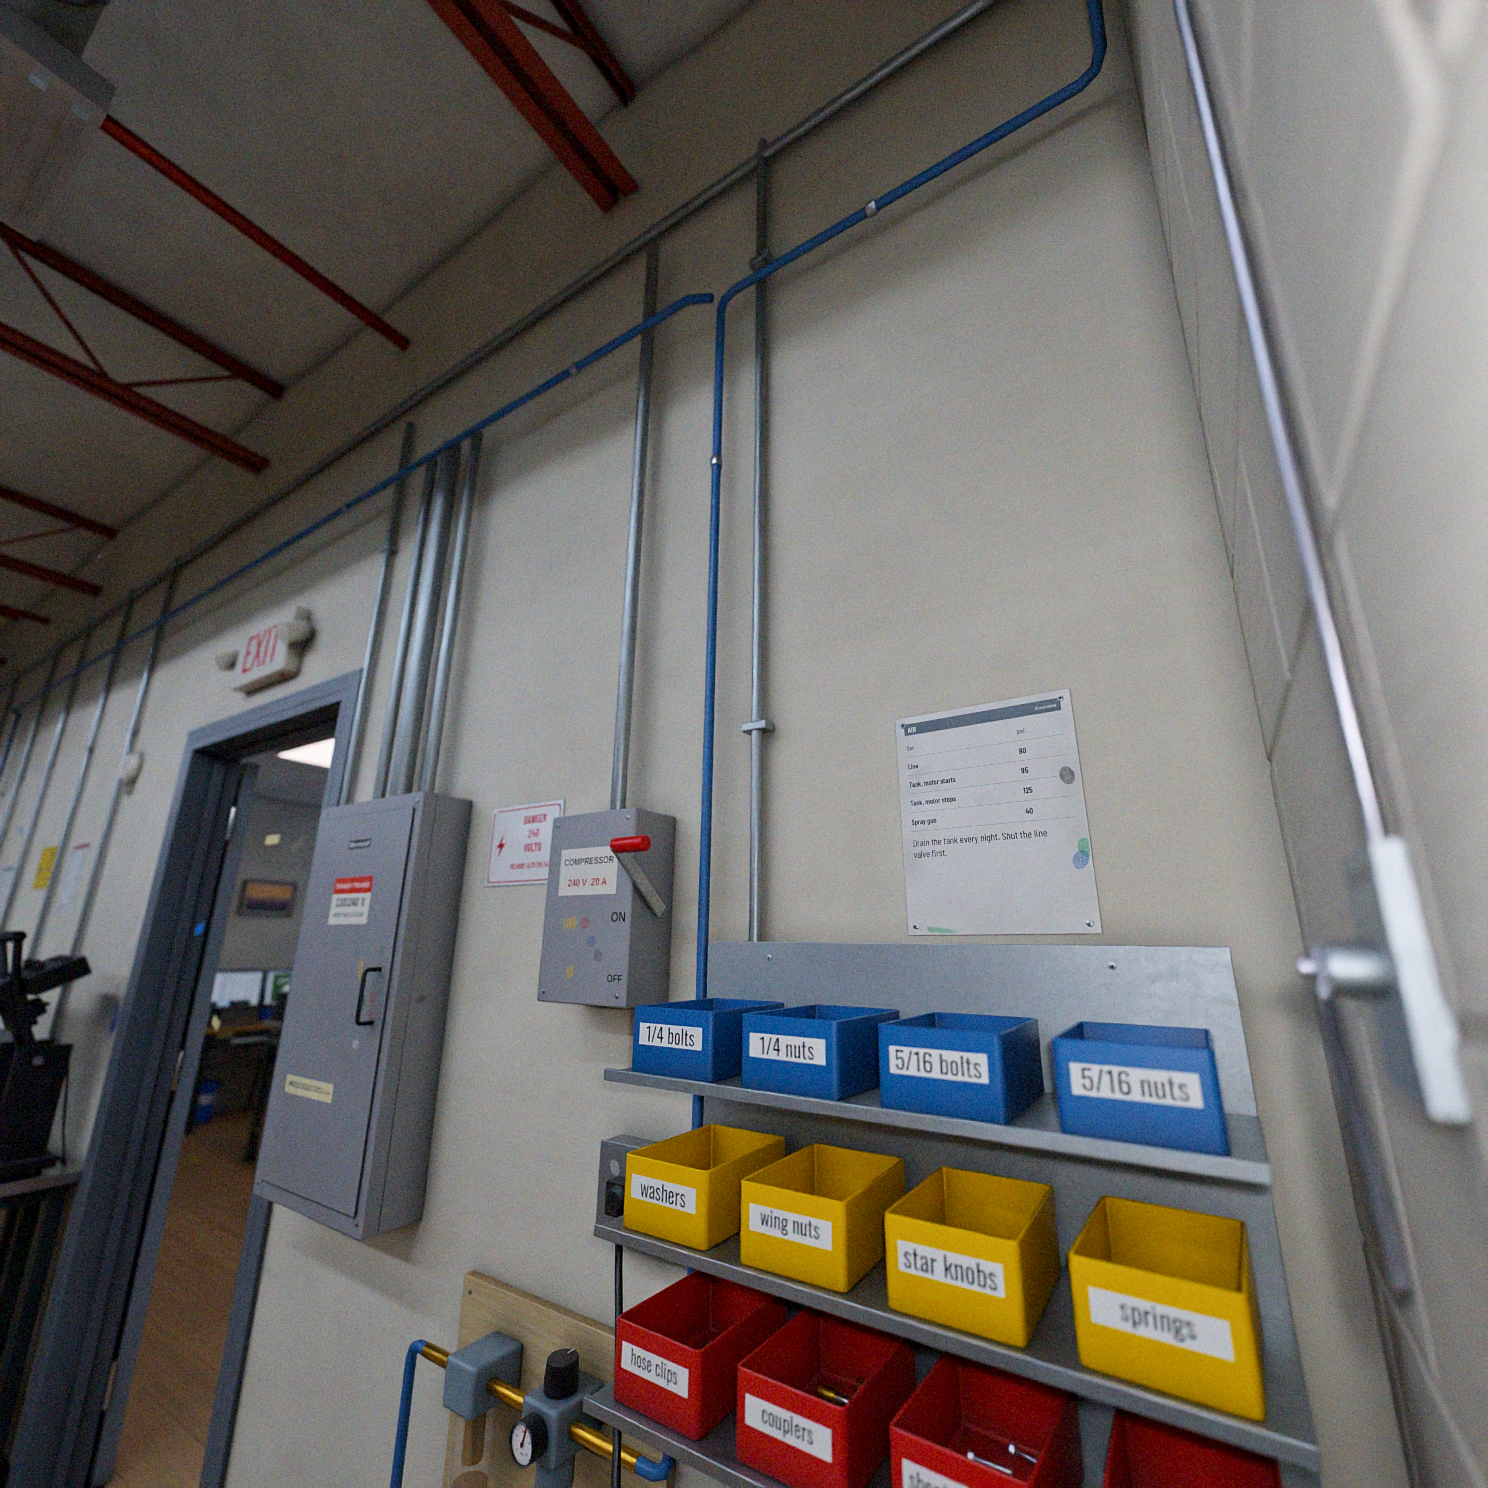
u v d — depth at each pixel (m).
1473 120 0.138
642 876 1.000
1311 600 0.313
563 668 1.341
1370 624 0.264
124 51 1.613
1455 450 0.169
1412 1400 0.460
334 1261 1.302
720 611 1.150
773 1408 0.603
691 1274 0.804
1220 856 0.698
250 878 6.423
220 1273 3.100
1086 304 0.918
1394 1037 0.289
